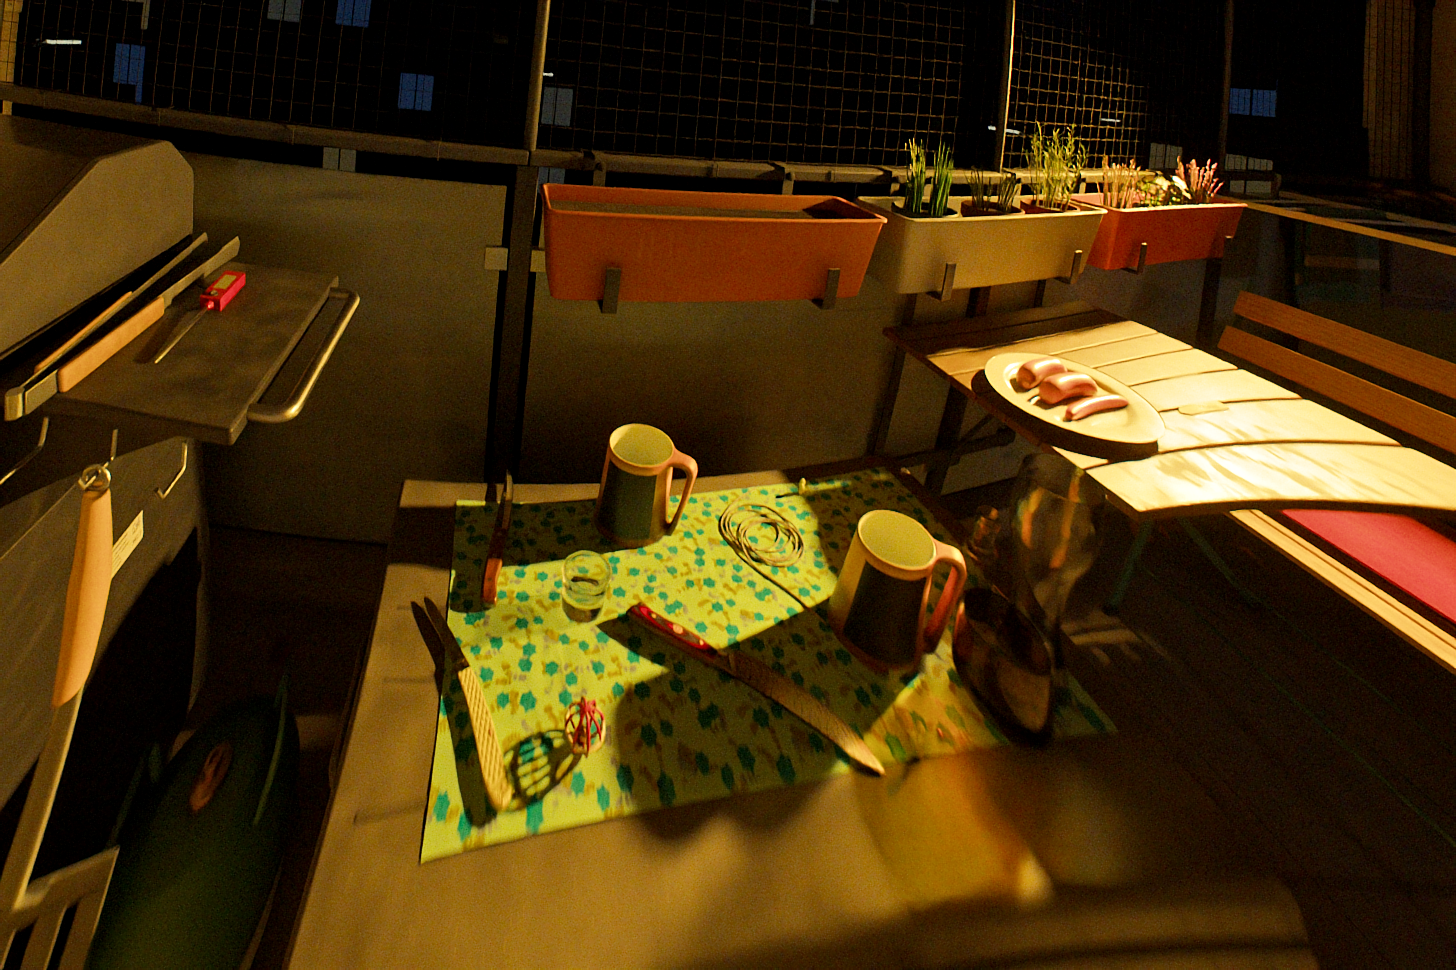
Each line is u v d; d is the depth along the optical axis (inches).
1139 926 13.90
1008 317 40.55
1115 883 14.05
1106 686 17.75
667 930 12.07
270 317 21.97
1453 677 38.47
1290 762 31.47
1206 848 15.02
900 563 20.49
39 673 16.00
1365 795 31.25
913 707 16.46
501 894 12.21
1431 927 27.89
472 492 27.55
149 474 21.54
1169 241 40.41
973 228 35.87
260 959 21.08
